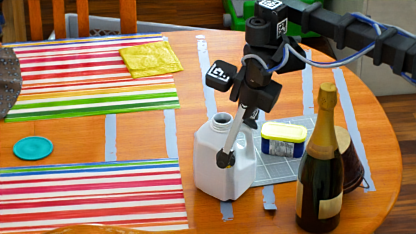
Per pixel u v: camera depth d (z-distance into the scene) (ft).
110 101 8.651
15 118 8.453
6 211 7.569
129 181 7.848
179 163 8.027
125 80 8.893
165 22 14.545
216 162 7.374
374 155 8.130
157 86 8.828
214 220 7.521
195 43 9.366
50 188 7.775
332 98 6.939
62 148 8.157
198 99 8.691
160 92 8.760
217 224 7.488
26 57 9.154
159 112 8.542
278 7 6.734
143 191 7.760
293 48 6.762
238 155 7.607
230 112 8.553
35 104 8.606
